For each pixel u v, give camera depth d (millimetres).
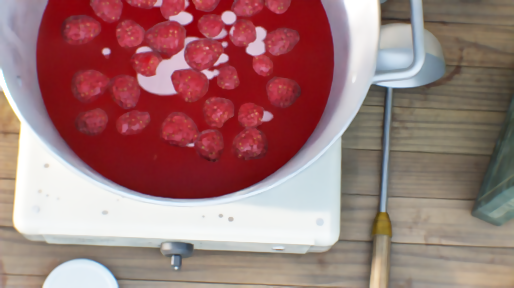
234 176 912
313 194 987
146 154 911
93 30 926
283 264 1042
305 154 861
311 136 916
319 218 981
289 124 925
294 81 930
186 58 928
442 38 1102
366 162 1069
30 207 967
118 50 928
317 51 940
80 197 972
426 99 1087
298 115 927
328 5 940
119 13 934
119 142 911
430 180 1070
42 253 1028
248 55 935
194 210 976
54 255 1029
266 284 1037
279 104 925
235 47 936
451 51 1100
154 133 915
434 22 1106
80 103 916
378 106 1082
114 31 932
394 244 1053
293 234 979
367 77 841
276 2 944
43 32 927
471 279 1051
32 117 834
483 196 1034
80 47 927
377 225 1041
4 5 847
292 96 925
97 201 972
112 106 917
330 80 935
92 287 1014
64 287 1012
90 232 968
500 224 1052
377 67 1080
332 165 995
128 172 906
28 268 1024
